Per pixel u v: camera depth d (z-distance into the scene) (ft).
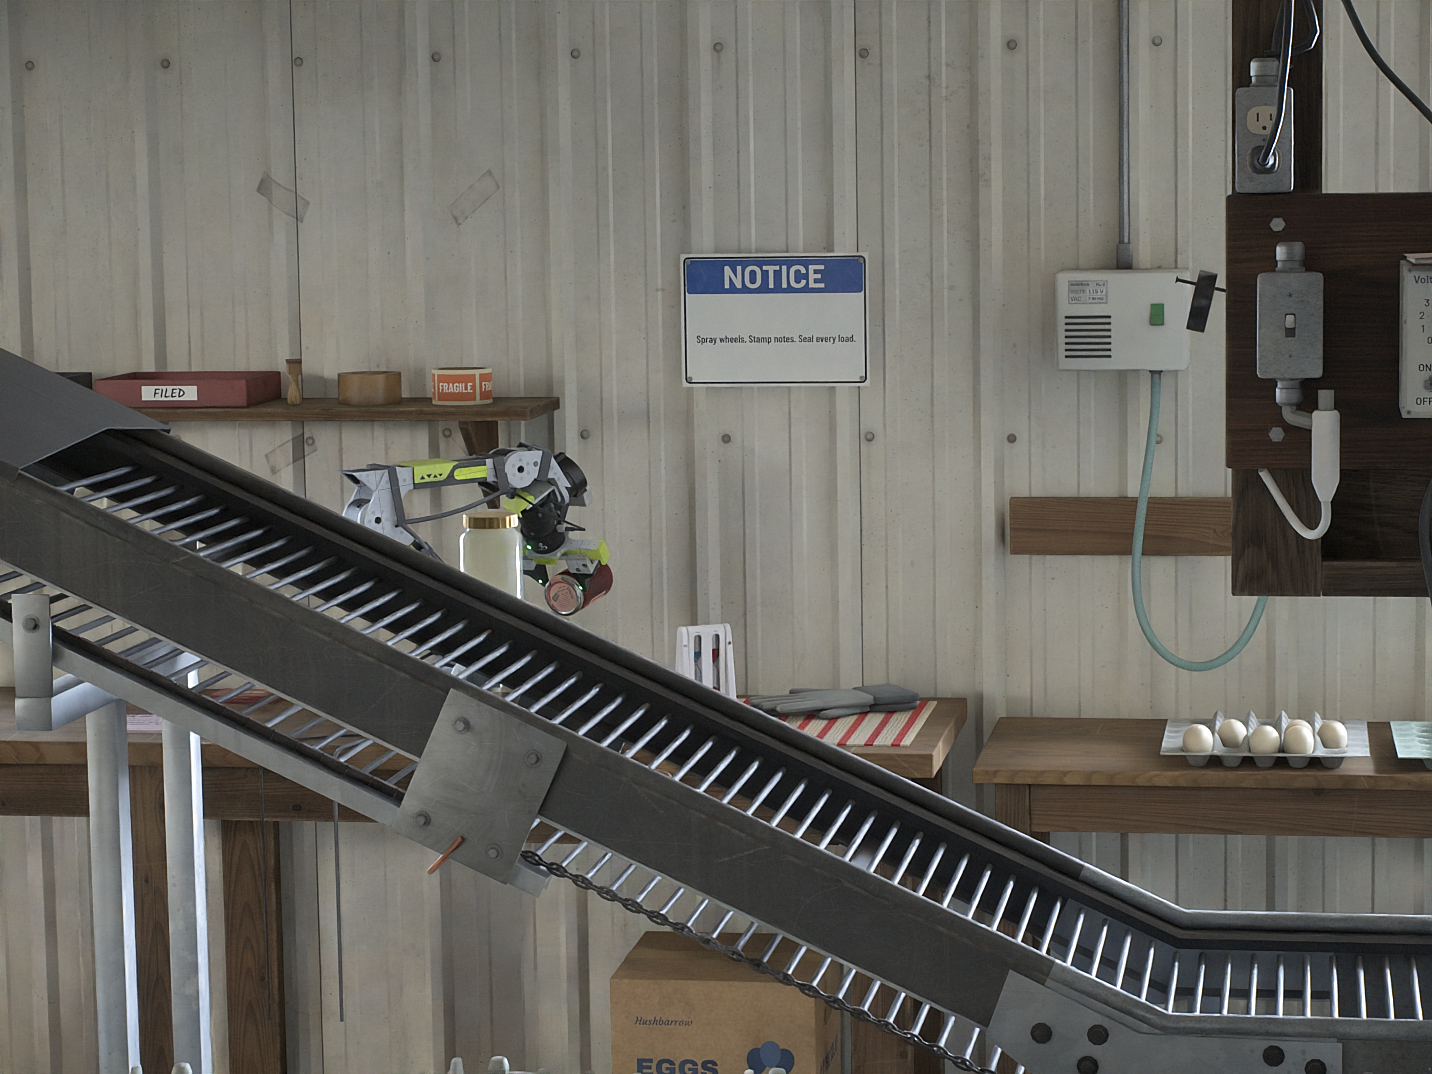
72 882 18.726
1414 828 16.022
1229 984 11.788
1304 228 11.120
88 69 18.164
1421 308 10.667
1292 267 11.024
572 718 12.617
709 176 17.637
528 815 11.107
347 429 18.152
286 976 18.575
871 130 17.483
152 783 16.845
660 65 17.632
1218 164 17.202
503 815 11.122
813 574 17.809
